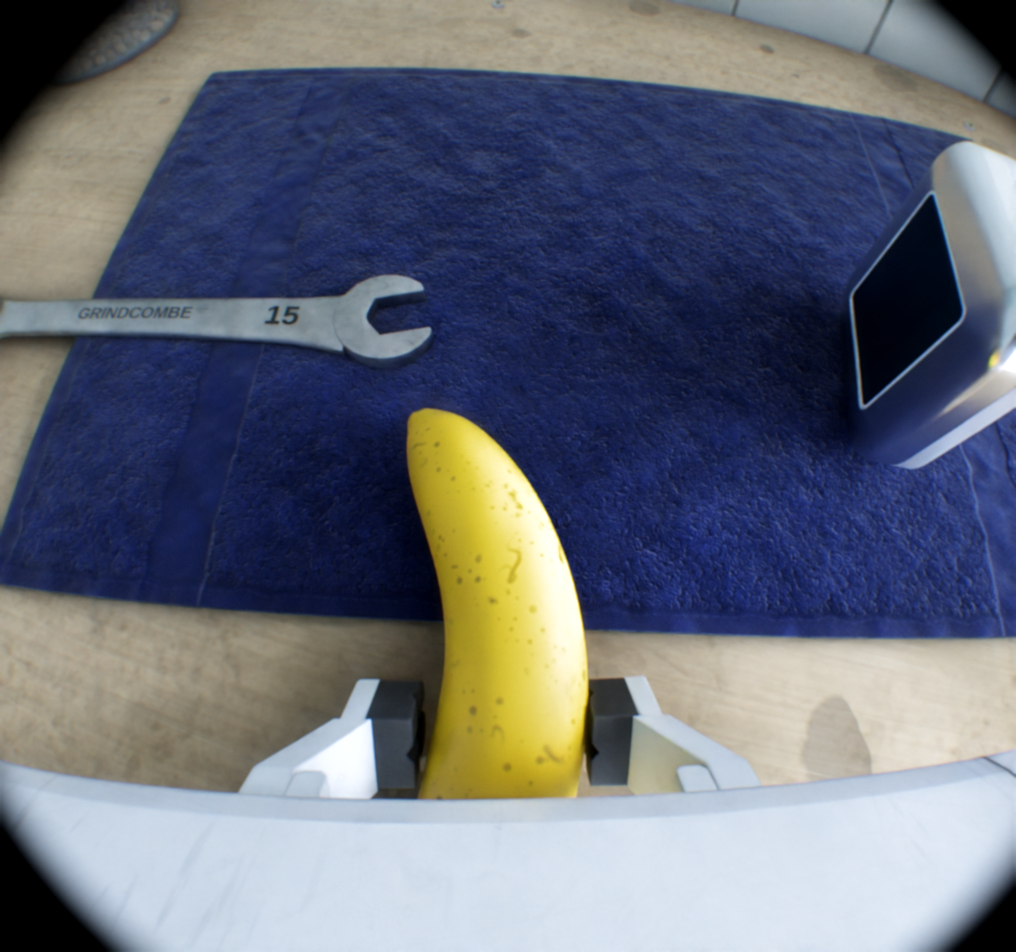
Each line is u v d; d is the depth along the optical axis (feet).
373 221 0.664
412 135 0.728
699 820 0.235
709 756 0.314
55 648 0.472
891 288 0.496
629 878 0.206
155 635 0.483
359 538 0.511
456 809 0.244
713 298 0.636
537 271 0.641
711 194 0.704
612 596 0.501
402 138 0.726
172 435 0.544
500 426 0.561
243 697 0.467
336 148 0.715
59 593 0.492
